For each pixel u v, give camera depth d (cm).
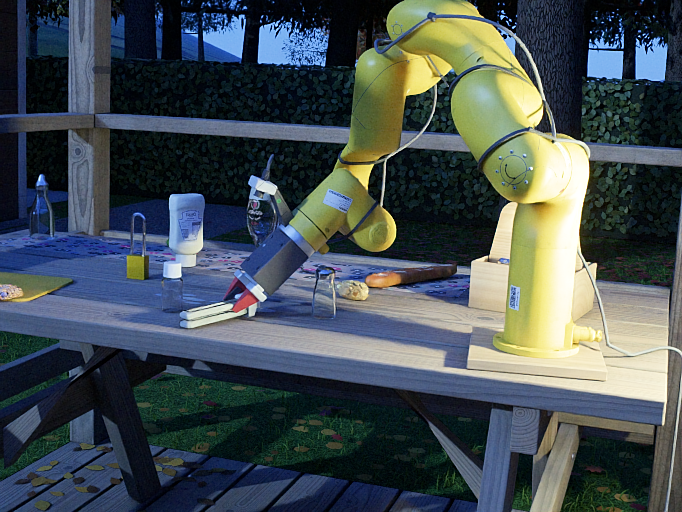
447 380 137.1
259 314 164.7
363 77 156.4
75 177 287.3
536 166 130.0
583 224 771.2
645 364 144.5
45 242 222.4
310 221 159.6
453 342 152.3
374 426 329.1
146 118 276.6
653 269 647.5
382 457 302.1
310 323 160.2
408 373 138.8
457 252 679.2
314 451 304.6
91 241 226.7
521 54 634.7
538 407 133.6
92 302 167.8
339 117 826.5
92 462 287.3
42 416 196.3
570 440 208.2
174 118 274.2
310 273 200.2
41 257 205.2
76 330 155.7
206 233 711.2
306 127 261.8
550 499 177.6
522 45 135.5
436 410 265.4
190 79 862.4
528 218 140.0
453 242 721.5
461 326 162.6
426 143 251.9
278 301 175.8
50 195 885.2
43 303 165.5
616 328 165.8
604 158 238.3
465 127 135.5
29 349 399.7
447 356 144.4
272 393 358.8
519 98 135.3
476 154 135.4
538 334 140.4
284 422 329.1
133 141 891.5
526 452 136.1
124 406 247.3
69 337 156.4
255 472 286.0
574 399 131.8
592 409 131.2
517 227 140.9
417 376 138.5
